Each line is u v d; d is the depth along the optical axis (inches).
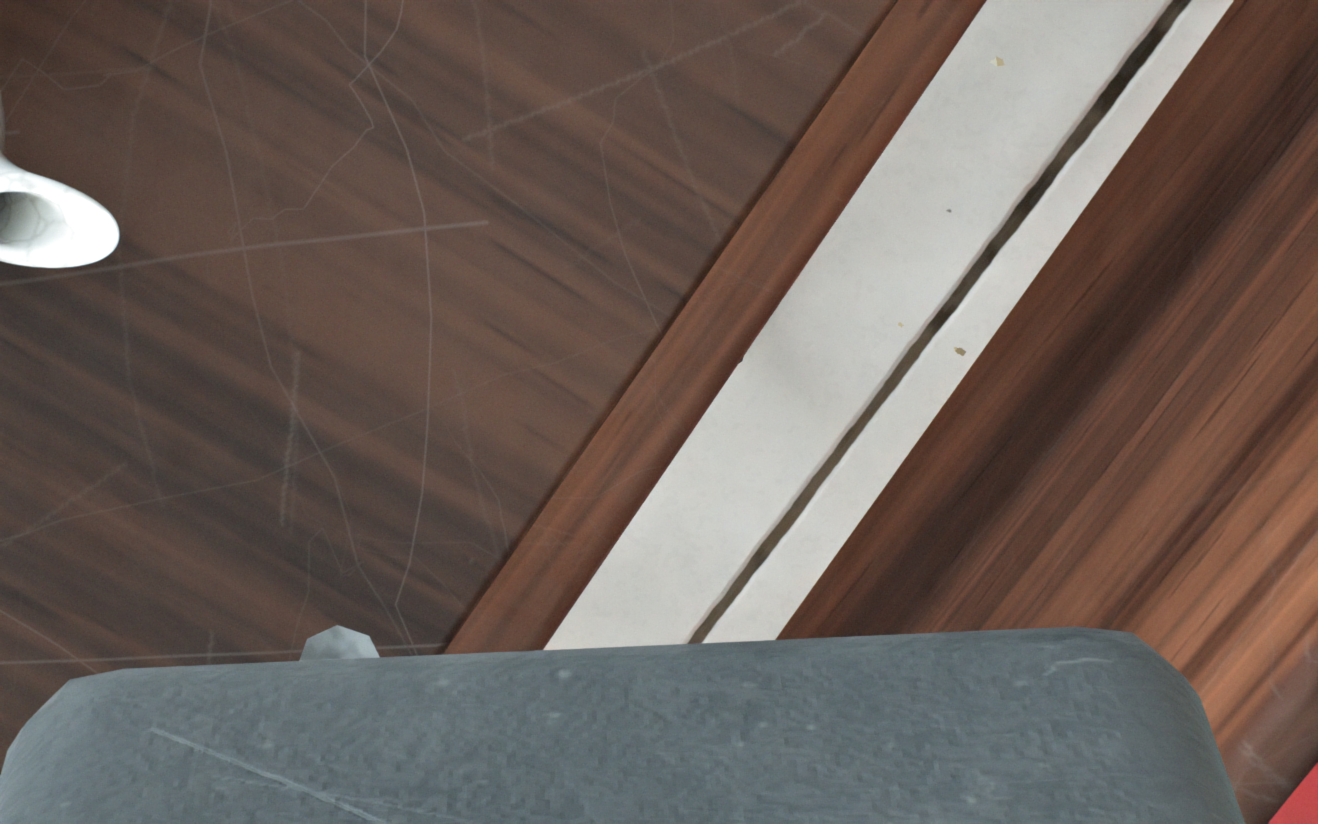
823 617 23.59
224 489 20.49
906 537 22.85
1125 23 48.76
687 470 52.32
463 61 19.26
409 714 3.40
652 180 19.38
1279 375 18.70
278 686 3.46
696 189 19.37
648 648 3.53
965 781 3.24
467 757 3.32
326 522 20.48
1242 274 19.84
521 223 19.59
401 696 3.43
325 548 20.55
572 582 33.41
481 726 3.37
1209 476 18.90
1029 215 50.03
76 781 3.31
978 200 50.05
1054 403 21.57
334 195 19.68
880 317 50.95
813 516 52.32
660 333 19.75
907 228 50.36
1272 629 17.31
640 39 19.07
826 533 52.40
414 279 19.81
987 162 49.81
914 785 3.24
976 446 22.47
